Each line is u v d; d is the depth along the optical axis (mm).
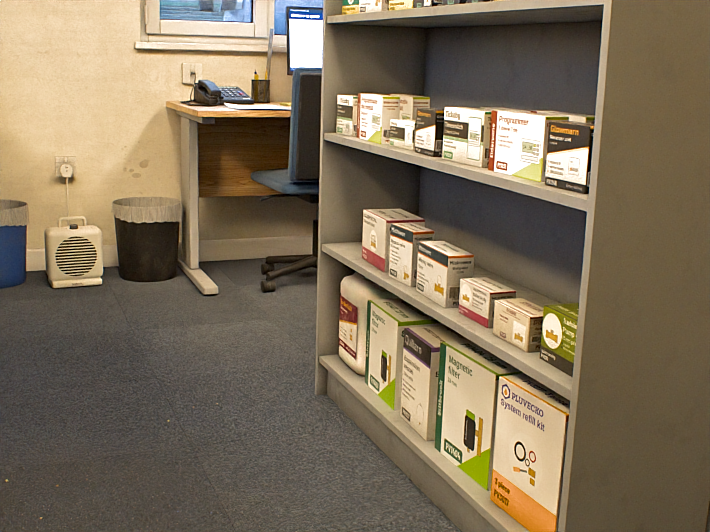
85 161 3882
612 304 1367
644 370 1419
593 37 1759
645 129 1320
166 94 3947
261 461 2122
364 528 1831
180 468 2072
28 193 3823
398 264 2059
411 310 2195
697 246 1405
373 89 2411
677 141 1346
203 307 3400
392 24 2267
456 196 2325
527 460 1595
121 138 3917
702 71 1336
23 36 3682
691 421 1482
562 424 1495
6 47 3667
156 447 2179
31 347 2881
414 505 1932
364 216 2257
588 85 1784
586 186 1393
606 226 1331
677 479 1499
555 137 1452
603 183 1313
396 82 2431
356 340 2362
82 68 3795
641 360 1412
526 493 1604
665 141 1338
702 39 1323
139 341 2977
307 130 3361
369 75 2398
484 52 2153
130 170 3961
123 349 2891
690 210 1384
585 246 1342
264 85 3936
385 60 2406
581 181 1399
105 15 3782
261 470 2076
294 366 2783
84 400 2457
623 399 1416
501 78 2088
